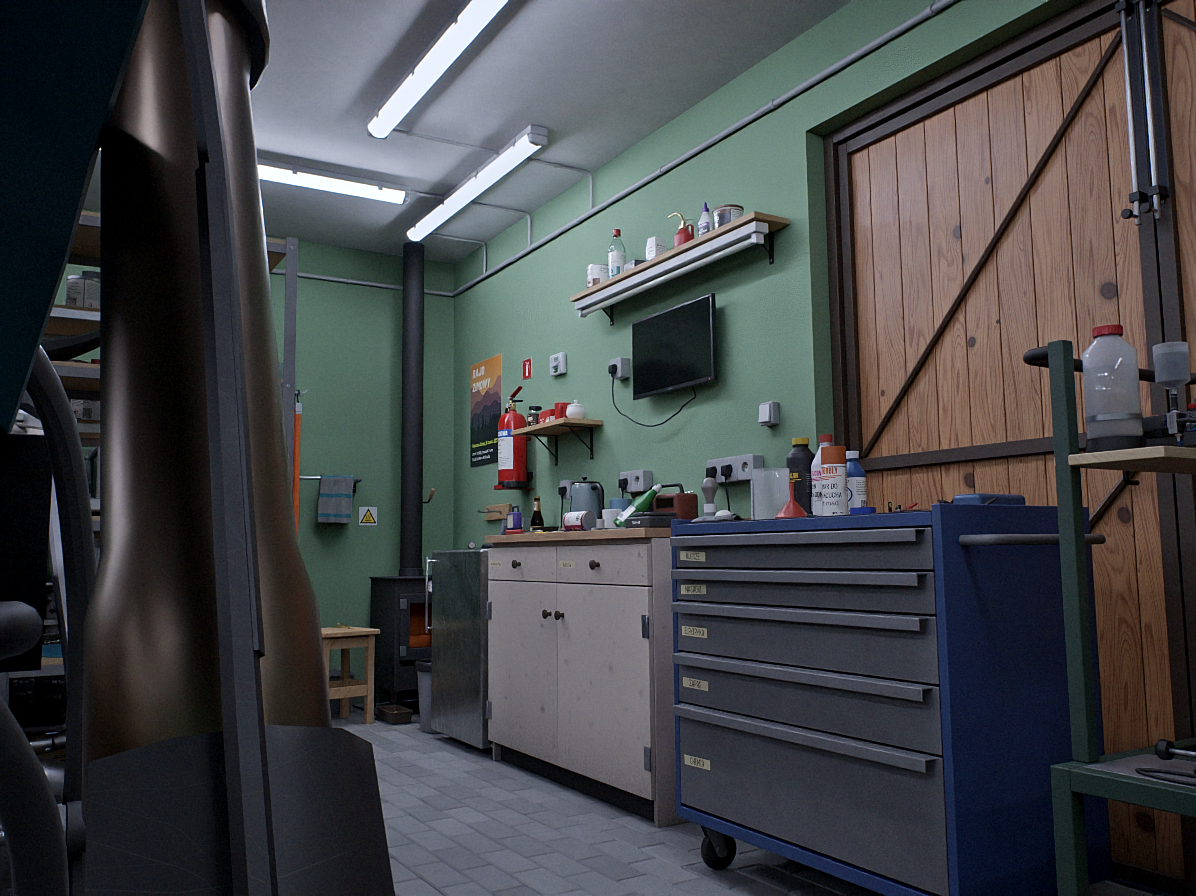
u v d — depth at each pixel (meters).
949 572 1.908
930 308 3.028
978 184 2.896
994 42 2.794
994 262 2.836
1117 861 2.432
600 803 3.262
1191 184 2.367
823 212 3.377
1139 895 2.342
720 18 3.302
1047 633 2.043
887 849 1.986
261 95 3.813
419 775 3.712
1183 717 2.306
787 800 2.243
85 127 0.348
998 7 2.718
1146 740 2.400
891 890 1.973
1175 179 2.400
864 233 3.279
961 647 1.905
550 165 4.487
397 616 5.096
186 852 0.213
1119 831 2.448
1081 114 2.622
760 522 2.366
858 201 3.309
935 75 2.985
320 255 5.622
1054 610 2.063
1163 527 2.366
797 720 2.226
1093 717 1.637
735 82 3.717
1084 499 2.566
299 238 5.532
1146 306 2.426
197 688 0.241
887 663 2.008
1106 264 2.543
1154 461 1.613
